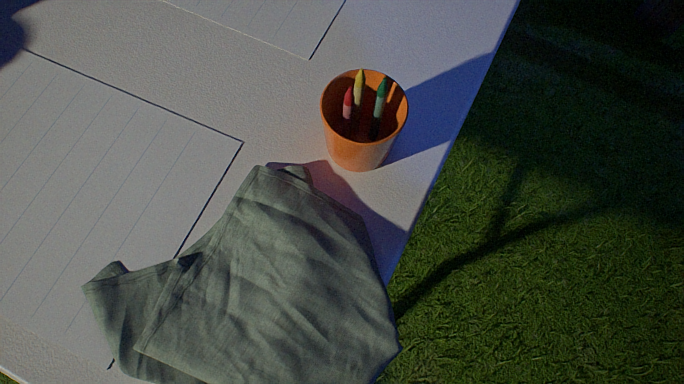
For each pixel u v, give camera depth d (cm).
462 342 87.4
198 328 33.8
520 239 95.4
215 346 33.2
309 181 38.8
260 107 42.6
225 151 40.7
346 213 38.1
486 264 93.2
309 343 32.6
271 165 40.5
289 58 44.8
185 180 39.5
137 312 34.7
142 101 42.3
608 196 99.8
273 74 44.0
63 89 42.5
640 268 94.0
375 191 39.9
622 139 105.1
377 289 34.5
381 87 33.5
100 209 38.3
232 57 44.6
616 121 107.0
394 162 41.0
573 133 105.4
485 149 103.0
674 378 86.3
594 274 93.2
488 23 47.3
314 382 31.8
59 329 34.7
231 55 44.7
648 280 93.1
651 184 101.2
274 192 37.5
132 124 41.4
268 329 33.1
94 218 38.0
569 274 93.0
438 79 44.5
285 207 36.7
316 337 32.9
